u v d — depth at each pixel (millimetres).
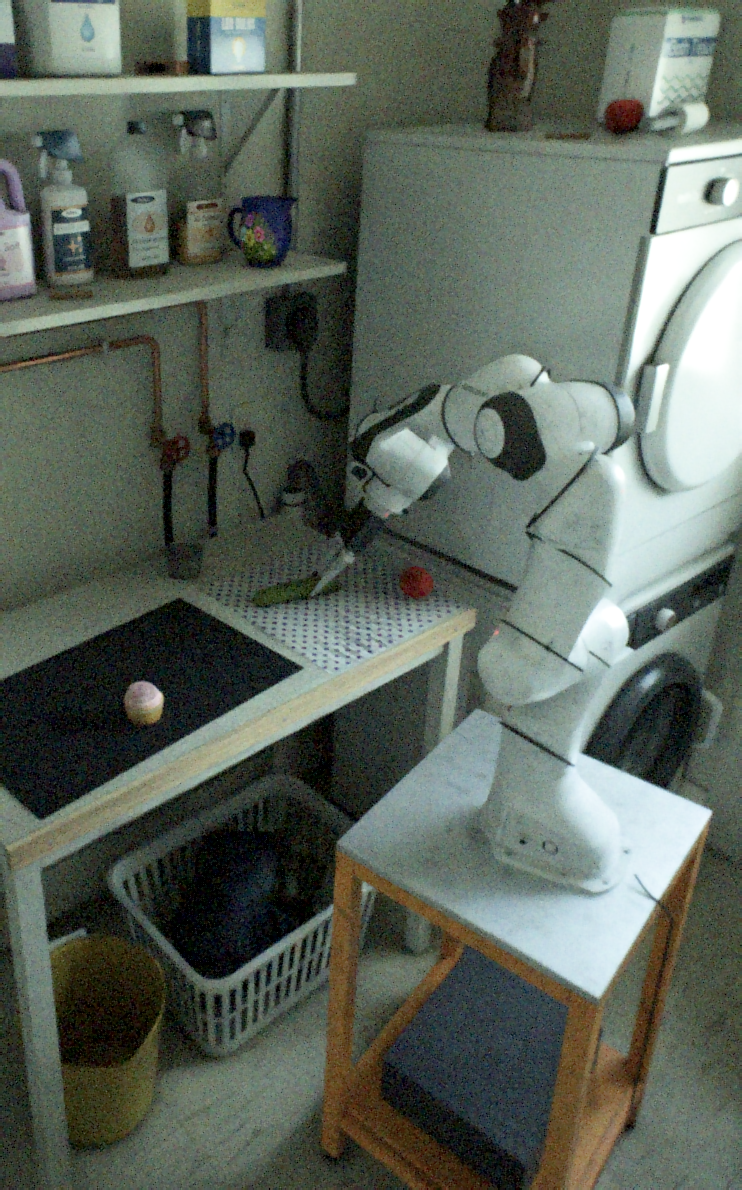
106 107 1727
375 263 2013
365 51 2057
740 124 1908
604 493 1246
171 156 1843
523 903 1405
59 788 1402
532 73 1823
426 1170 1656
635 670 2077
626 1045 2020
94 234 1793
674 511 1939
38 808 1365
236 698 1595
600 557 1280
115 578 1969
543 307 1734
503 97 1838
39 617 1834
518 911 1392
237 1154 1824
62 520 1957
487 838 1520
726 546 2189
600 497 1247
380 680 1775
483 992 1841
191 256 1846
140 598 1896
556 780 1438
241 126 1921
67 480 1933
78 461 1935
